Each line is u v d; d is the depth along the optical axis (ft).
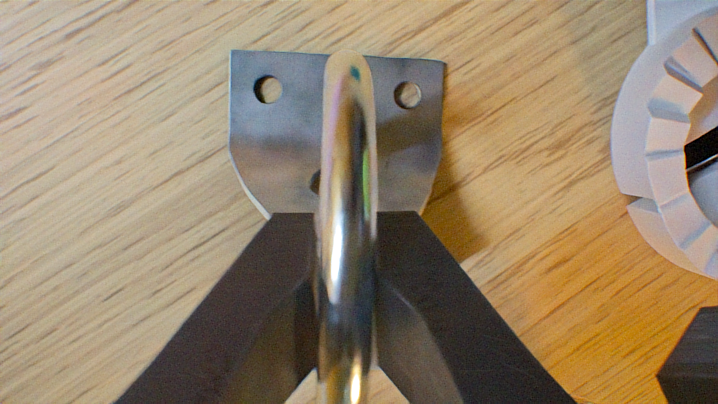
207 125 0.681
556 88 0.727
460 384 0.310
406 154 0.690
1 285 0.673
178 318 0.702
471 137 0.721
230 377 0.315
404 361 0.386
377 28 0.692
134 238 0.685
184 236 0.692
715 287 0.784
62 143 0.664
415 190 0.658
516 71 0.718
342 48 0.690
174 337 0.337
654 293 0.774
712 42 0.674
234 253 0.701
